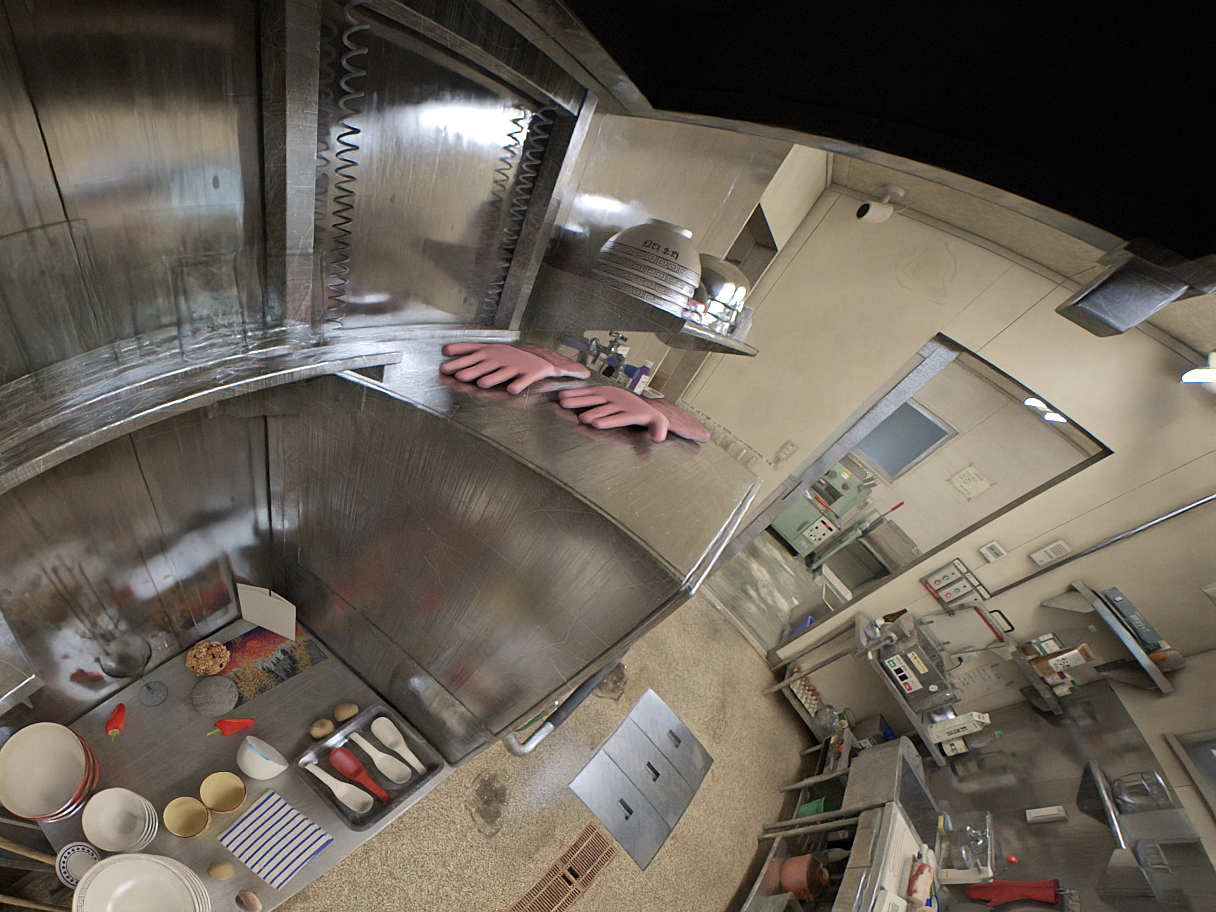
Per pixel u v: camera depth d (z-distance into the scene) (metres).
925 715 0.959
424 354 0.423
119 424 0.217
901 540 1.473
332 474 0.526
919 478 1.196
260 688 0.911
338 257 0.308
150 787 0.831
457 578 0.496
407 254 0.328
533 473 0.309
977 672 0.712
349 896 1.493
